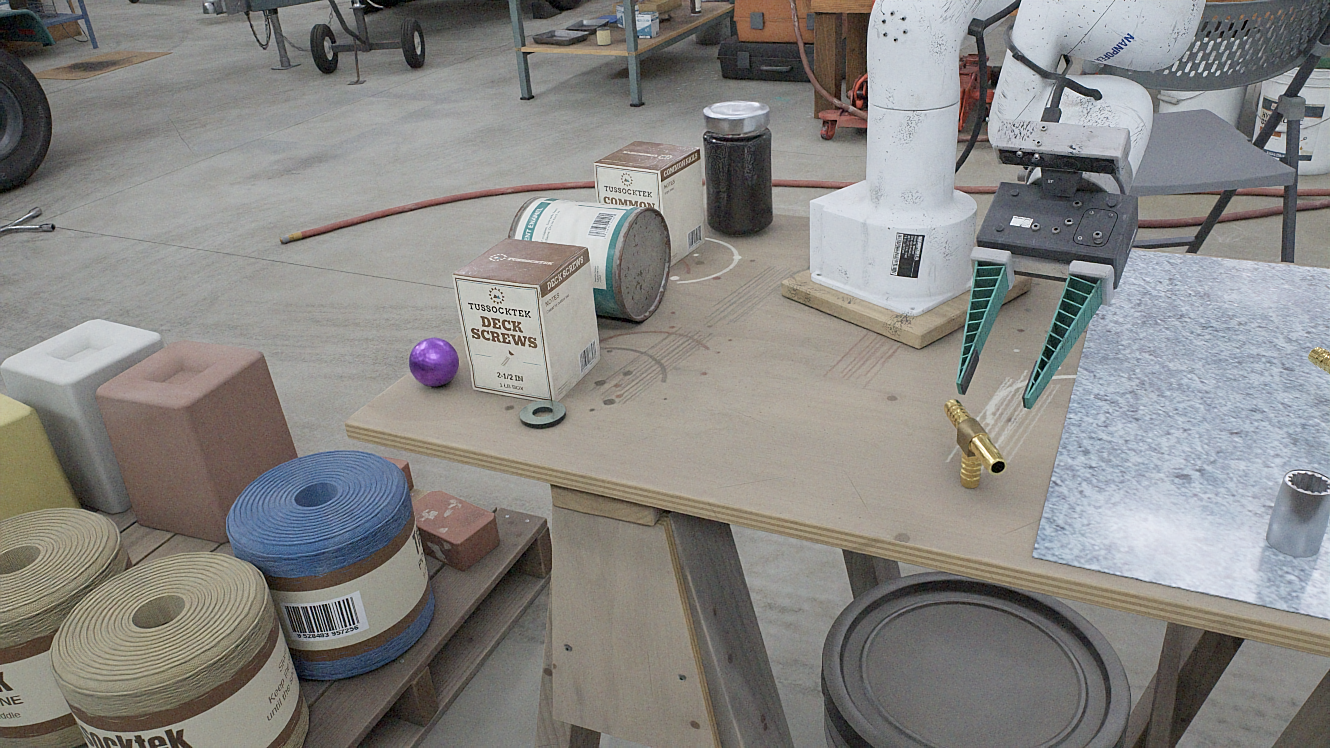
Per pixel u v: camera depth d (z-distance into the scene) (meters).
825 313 0.987
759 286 1.051
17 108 4.055
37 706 1.326
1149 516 0.686
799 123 4.217
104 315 2.950
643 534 0.822
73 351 1.870
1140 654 1.571
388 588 1.431
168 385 1.697
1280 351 0.866
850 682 1.074
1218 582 0.627
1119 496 0.707
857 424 0.811
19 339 2.842
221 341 2.749
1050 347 0.728
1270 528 0.651
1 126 4.095
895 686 1.065
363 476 1.478
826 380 0.875
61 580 1.309
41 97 4.105
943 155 0.913
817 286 1.002
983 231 0.794
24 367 1.790
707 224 1.214
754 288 1.048
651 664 0.892
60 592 1.298
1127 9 0.747
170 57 6.369
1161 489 0.711
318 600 1.381
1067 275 0.773
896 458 0.767
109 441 1.812
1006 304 0.979
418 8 7.425
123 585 1.295
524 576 1.799
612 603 0.874
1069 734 0.997
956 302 0.952
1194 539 0.663
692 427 0.823
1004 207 0.800
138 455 1.727
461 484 2.088
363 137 4.454
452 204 3.606
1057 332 0.745
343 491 1.447
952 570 0.675
